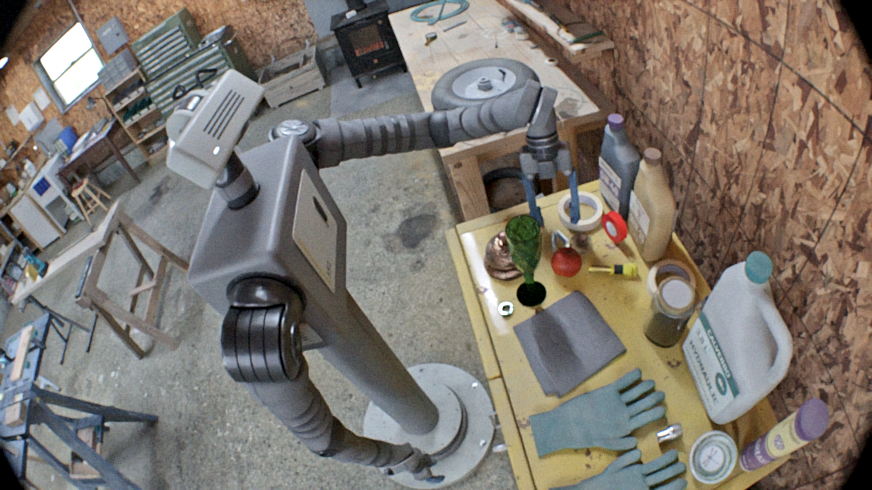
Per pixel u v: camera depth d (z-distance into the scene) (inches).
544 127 29.05
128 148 162.67
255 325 21.25
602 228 36.34
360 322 38.04
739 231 30.34
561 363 29.50
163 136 158.34
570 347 30.11
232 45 135.50
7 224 148.45
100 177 166.39
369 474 61.73
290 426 27.05
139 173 162.35
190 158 18.81
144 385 83.93
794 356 24.43
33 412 45.00
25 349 49.02
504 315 33.37
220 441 70.72
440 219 92.99
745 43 21.17
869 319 15.06
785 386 25.91
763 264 17.92
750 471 19.73
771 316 17.16
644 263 32.96
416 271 85.71
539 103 27.95
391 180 105.57
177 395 79.98
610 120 31.38
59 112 136.99
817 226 19.73
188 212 124.81
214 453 69.17
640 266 32.90
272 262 22.79
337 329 29.04
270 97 148.99
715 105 28.18
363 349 39.12
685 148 35.65
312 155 34.85
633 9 34.17
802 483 21.95
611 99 48.67
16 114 124.88
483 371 68.92
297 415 26.05
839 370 18.39
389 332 78.29
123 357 91.73
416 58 68.59
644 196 29.27
